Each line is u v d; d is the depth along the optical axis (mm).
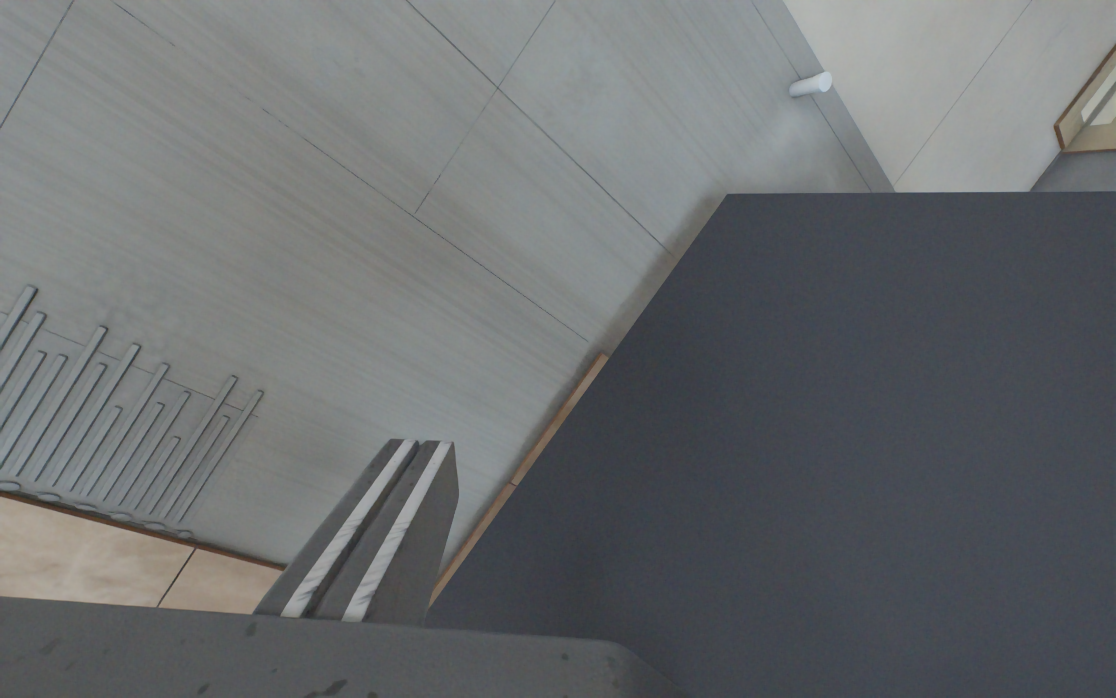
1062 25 851
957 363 297
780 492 343
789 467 347
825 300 395
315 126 489
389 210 539
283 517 614
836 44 699
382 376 599
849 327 366
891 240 376
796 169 722
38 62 404
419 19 490
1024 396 263
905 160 823
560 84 561
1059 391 253
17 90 405
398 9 481
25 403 477
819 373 366
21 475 496
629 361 565
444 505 112
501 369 655
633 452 481
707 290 519
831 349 368
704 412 436
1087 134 942
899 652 250
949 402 290
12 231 433
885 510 287
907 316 336
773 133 687
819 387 360
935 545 261
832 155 738
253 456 575
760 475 361
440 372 625
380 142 514
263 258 511
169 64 434
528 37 532
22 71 403
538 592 486
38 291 453
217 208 482
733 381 428
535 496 575
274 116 474
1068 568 220
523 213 595
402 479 102
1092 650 203
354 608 70
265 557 623
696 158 656
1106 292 258
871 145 785
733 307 475
